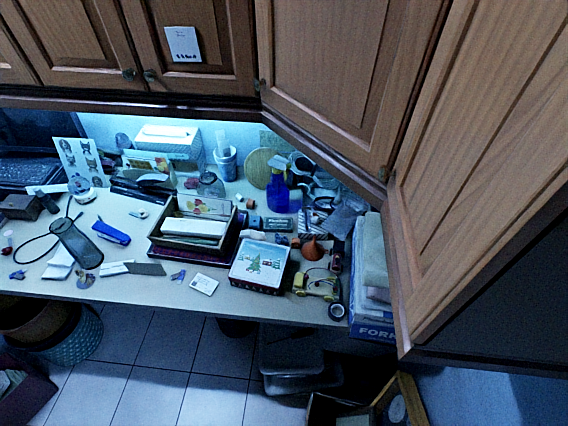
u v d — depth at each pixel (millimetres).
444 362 444
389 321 836
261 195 1295
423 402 1096
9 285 1030
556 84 202
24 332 1307
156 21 690
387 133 525
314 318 954
